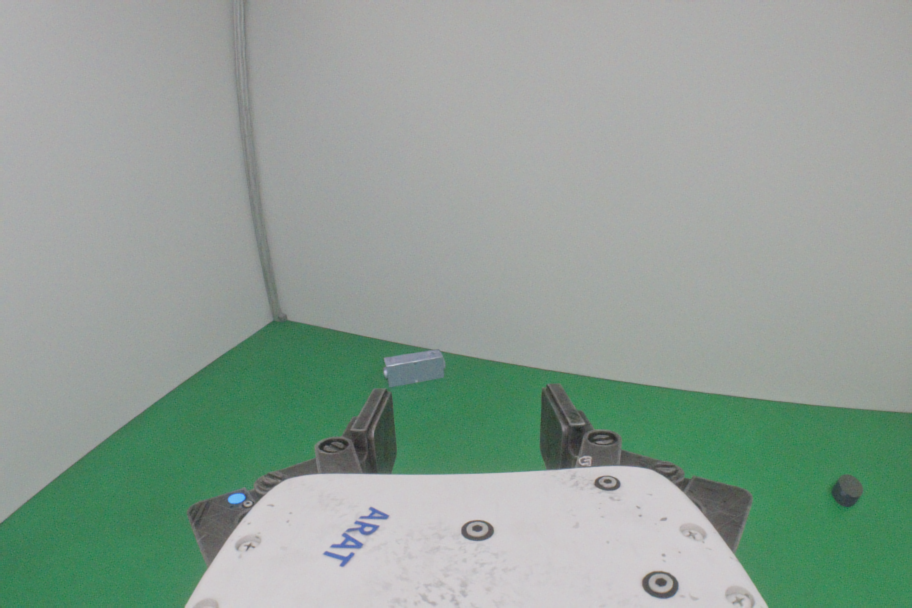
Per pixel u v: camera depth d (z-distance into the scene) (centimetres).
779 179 51.9
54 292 48.1
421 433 65.7
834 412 58.9
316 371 82.2
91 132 49.9
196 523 8.3
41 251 45.1
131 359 64.2
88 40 43.8
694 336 67.5
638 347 72.4
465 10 59.3
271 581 5.2
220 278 84.8
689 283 64.4
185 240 74.3
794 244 54.5
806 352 59.6
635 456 11.2
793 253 55.0
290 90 76.6
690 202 59.3
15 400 40.9
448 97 66.7
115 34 48.3
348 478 8.8
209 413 68.3
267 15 71.0
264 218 92.9
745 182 54.5
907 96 36.0
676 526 6.2
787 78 45.2
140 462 54.6
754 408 64.4
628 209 63.7
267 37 73.2
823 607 27.9
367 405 14.2
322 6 66.7
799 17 40.2
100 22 44.6
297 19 69.4
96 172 52.7
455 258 78.9
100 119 50.9
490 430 66.0
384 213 80.5
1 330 38.9
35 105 38.7
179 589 35.9
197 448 59.6
